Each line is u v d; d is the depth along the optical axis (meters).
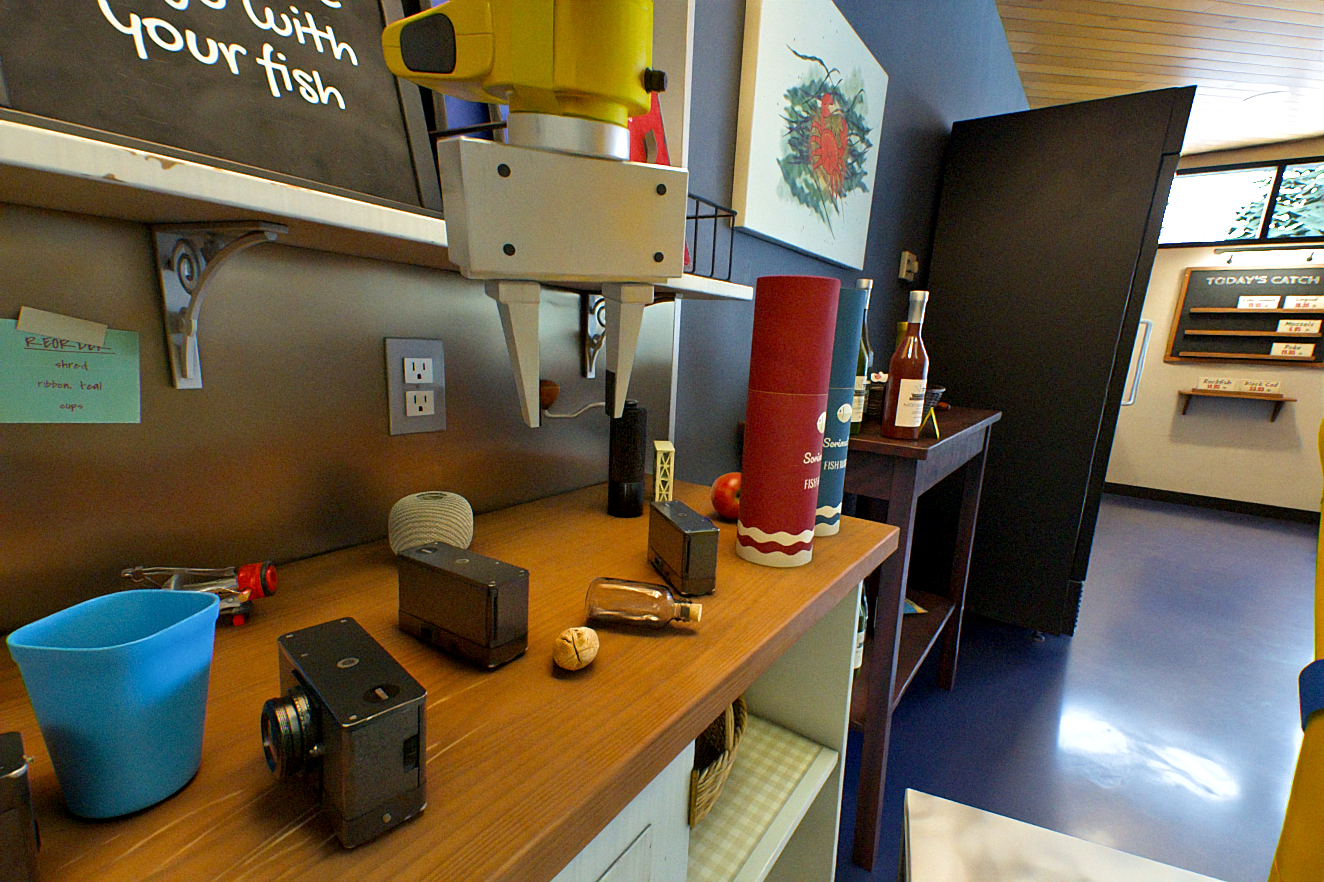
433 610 0.498
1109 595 3.101
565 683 0.462
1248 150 4.643
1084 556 2.389
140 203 0.419
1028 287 2.359
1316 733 0.279
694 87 1.109
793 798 0.891
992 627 2.648
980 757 1.822
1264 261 4.671
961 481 2.575
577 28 0.297
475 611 0.469
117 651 0.309
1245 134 4.357
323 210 0.433
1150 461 5.163
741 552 0.736
